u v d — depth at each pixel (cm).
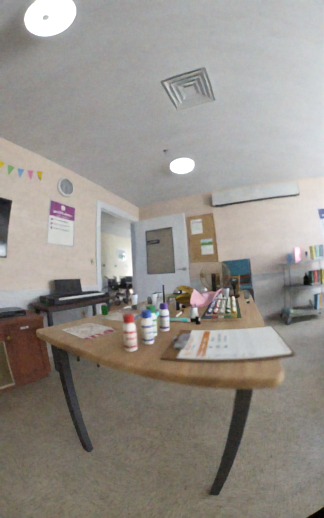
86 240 247.2
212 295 109.2
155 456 49.0
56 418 70.6
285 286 240.6
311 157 176.6
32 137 143.8
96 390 111.4
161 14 43.3
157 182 285.7
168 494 24.1
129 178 267.0
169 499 21.1
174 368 33.1
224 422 68.3
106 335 56.7
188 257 333.9
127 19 46.4
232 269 264.1
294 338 155.6
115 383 124.1
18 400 76.5
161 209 369.4
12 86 74.8
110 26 50.4
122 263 691.7
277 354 29.1
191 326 62.9
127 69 90.0
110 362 38.1
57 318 185.6
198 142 185.5
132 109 134.1
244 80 92.4
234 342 41.3
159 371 32.5
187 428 69.0
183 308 98.0
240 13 32.1
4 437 37.6
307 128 126.0
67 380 54.9
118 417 81.3
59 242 203.8
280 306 247.7
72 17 35.0
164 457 48.0
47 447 44.0
